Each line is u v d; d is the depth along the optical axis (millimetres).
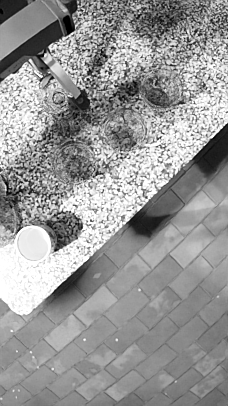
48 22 230
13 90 700
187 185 1438
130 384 1406
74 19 706
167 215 1434
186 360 1410
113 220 690
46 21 230
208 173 1440
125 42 704
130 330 1416
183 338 1414
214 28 705
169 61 702
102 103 699
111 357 1411
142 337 1415
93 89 700
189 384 1404
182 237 1431
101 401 1402
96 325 1417
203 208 1435
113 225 690
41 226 625
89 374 1408
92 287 1423
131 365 1409
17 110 699
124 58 702
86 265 1429
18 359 1411
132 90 700
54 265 687
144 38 704
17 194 692
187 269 1426
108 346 1417
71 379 1407
